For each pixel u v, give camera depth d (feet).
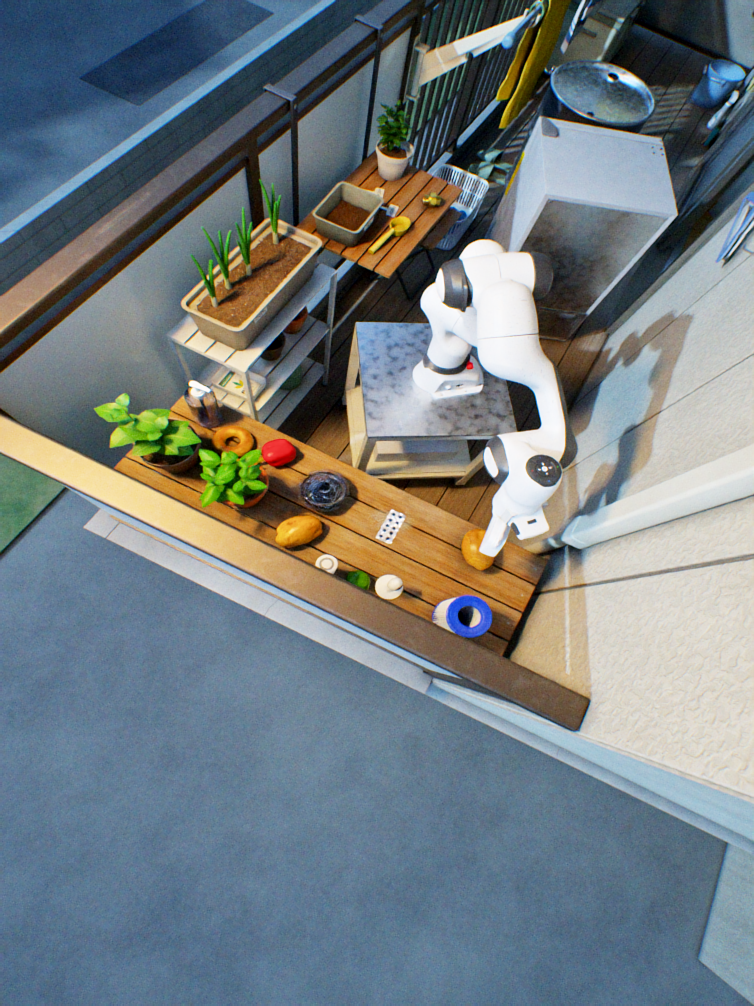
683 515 3.117
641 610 2.967
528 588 4.430
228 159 4.055
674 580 2.850
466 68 7.774
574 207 5.918
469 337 4.289
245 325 4.318
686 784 2.386
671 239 9.413
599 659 3.058
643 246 6.442
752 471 2.488
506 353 3.044
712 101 11.517
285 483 4.456
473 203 9.470
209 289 4.167
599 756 3.916
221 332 4.459
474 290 3.148
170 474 4.336
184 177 3.819
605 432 5.686
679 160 10.848
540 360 3.124
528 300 2.996
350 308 8.192
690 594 2.650
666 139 11.050
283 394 6.875
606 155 6.156
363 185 5.901
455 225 8.938
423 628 2.873
